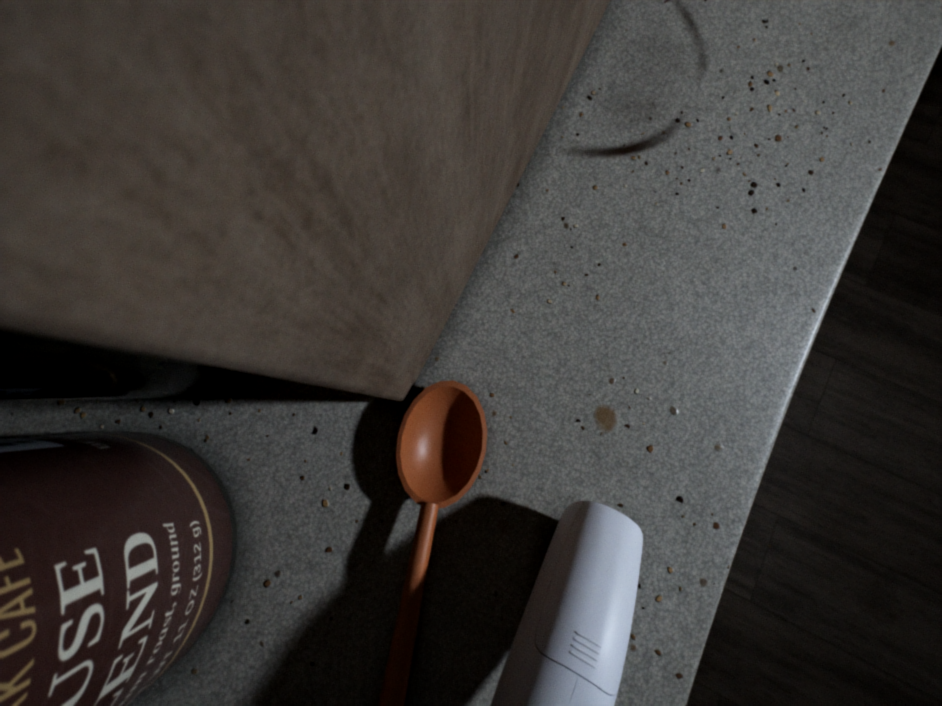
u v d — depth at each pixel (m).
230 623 0.213
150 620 0.163
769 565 1.092
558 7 0.147
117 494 0.164
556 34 0.163
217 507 0.207
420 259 0.127
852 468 1.127
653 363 0.232
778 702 1.054
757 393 0.231
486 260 0.238
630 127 0.250
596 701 0.158
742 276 0.239
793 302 0.238
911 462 1.131
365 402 0.227
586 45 0.249
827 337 1.170
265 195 0.053
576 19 0.186
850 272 1.195
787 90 0.254
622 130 0.250
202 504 0.198
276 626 0.213
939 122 1.254
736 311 0.237
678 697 0.211
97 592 0.142
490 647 0.213
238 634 0.212
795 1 0.261
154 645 0.169
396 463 0.223
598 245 0.240
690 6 0.260
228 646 0.211
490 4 0.091
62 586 0.133
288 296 0.068
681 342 0.234
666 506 0.222
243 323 0.060
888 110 0.253
